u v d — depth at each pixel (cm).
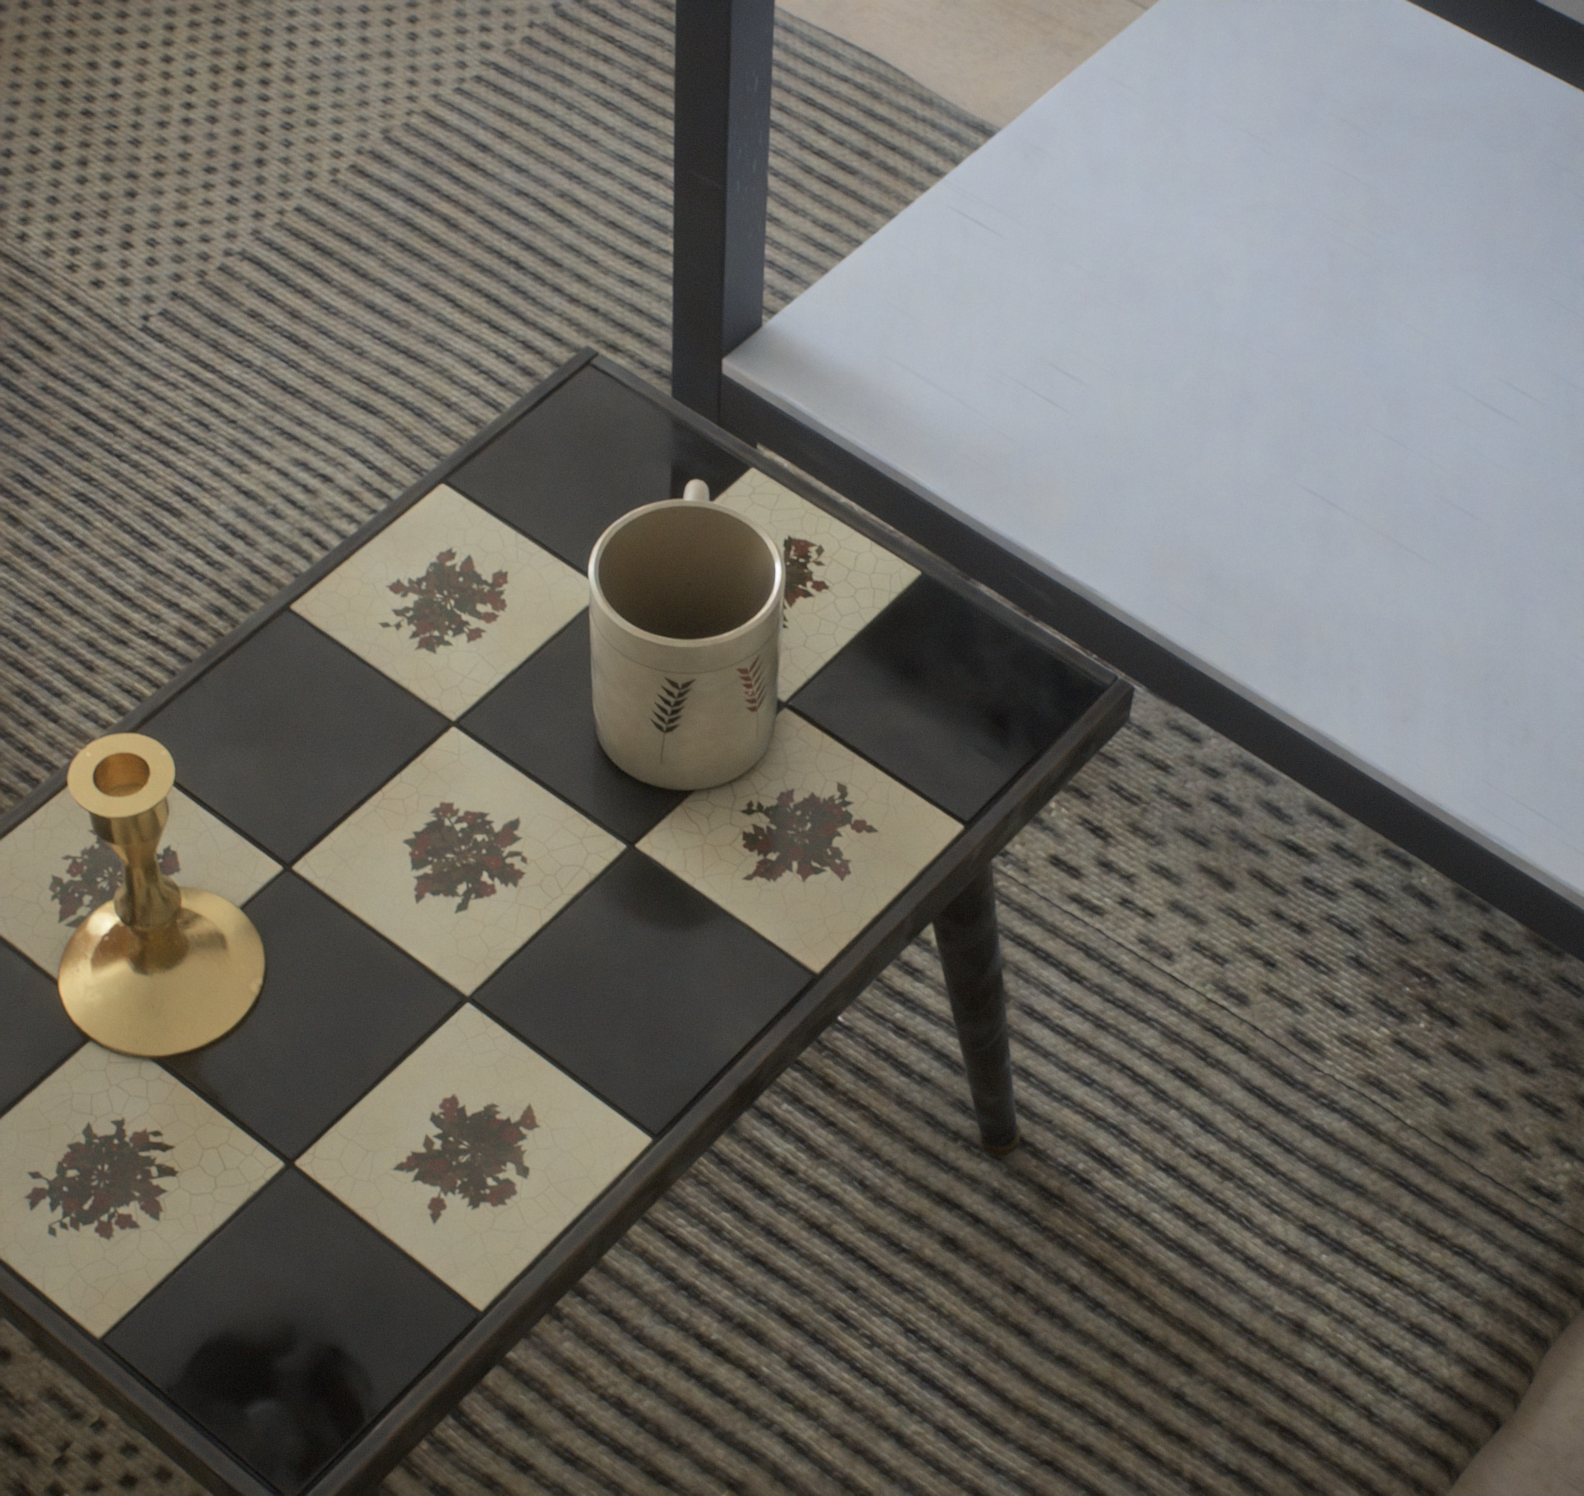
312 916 141.7
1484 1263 178.1
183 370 216.8
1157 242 195.0
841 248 226.4
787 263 225.3
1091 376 187.7
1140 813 196.5
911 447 183.7
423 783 146.5
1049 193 197.3
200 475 211.0
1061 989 188.3
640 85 236.3
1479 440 185.7
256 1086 136.3
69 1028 137.7
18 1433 168.7
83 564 205.9
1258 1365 173.7
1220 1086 184.6
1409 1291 176.8
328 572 154.3
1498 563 179.8
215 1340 128.8
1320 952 190.6
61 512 208.5
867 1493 168.3
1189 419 185.9
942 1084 184.0
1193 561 179.1
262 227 225.6
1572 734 172.4
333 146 231.1
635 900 142.9
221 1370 128.0
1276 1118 183.4
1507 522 181.8
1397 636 176.2
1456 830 169.7
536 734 148.5
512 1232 132.3
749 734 144.9
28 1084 135.9
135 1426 128.9
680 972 140.6
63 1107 135.3
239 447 212.6
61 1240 131.4
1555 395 188.1
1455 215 197.4
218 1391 127.5
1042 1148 181.6
